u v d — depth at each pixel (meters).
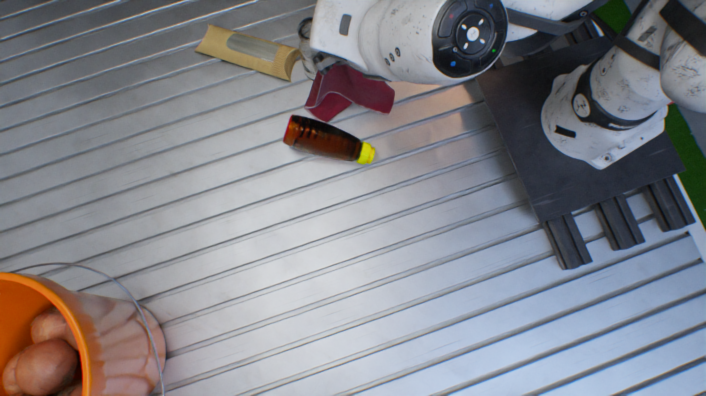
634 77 0.536
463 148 0.795
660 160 0.738
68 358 0.564
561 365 0.707
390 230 0.762
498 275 0.743
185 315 0.733
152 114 0.816
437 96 0.819
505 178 0.794
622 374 0.703
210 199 0.777
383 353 0.715
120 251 0.769
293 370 0.710
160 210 0.774
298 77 0.831
